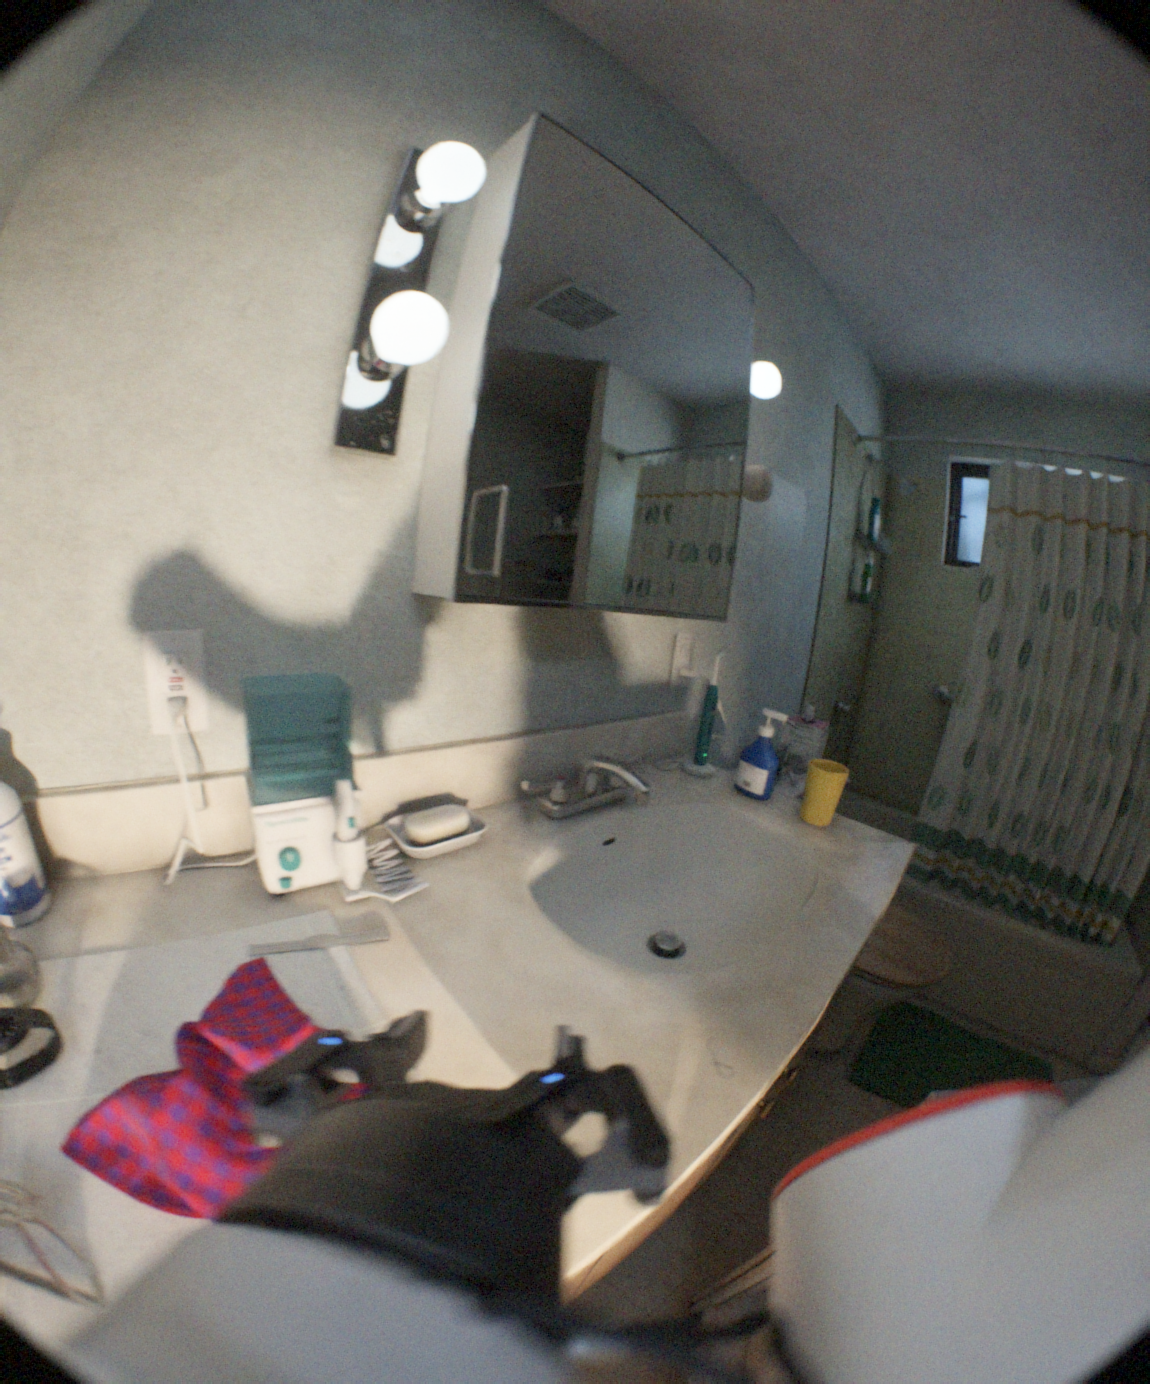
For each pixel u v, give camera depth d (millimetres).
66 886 301
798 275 1033
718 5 264
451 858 555
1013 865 1162
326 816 433
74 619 308
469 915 456
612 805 761
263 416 395
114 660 348
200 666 414
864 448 1572
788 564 1265
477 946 412
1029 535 1055
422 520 541
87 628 321
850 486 1509
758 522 1103
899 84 320
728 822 802
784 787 1126
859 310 1250
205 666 423
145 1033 208
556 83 414
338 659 532
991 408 1431
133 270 230
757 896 728
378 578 543
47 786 305
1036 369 1090
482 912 464
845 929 467
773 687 1363
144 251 228
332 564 499
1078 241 451
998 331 1009
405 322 348
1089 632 943
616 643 855
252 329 350
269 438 408
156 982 256
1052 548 1006
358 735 572
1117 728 866
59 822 305
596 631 814
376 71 261
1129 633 839
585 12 319
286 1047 229
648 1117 113
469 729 687
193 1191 111
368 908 435
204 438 359
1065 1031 814
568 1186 84
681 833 811
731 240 806
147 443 318
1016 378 1217
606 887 721
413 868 520
